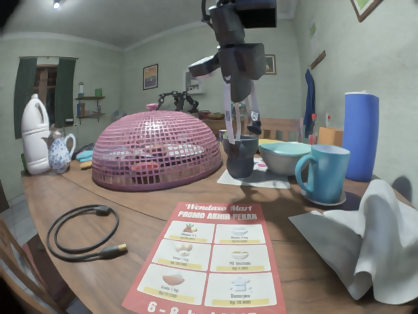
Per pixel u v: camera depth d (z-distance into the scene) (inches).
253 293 4.14
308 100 60.78
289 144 18.15
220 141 32.03
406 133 10.86
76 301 12.42
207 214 9.51
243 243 6.93
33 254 7.58
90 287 3.19
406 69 7.82
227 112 10.38
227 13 5.88
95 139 102.83
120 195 11.41
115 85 115.22
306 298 3.41
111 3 44.40
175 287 4.42
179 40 97.65
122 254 5.65
